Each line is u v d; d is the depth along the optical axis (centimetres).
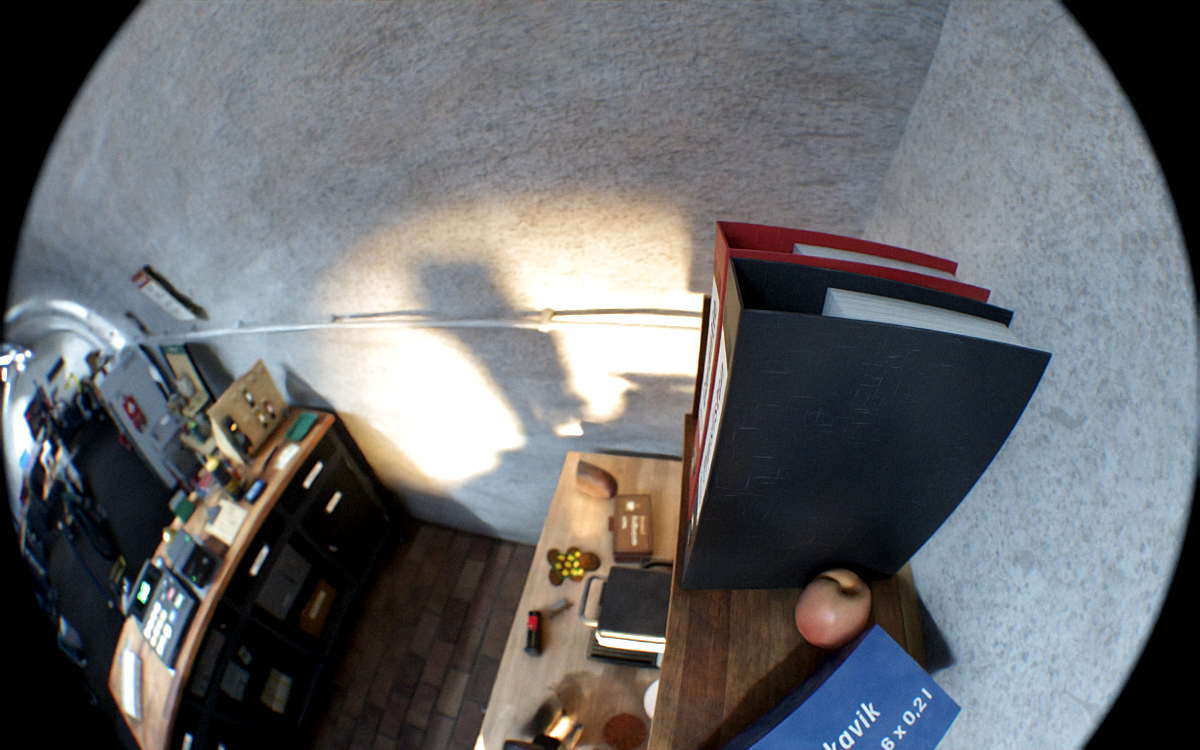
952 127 23.1
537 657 74.9
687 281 75.0
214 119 31.9
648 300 82.7
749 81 35.5
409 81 38.0
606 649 72.2
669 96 39.9
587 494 111.7
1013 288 19.9
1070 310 12.7
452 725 118.1
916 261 26.4
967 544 24.2
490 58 35.9
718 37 30.2
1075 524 10.4
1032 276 17.0
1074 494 11.3
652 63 35.5
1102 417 9.2
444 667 141.1
